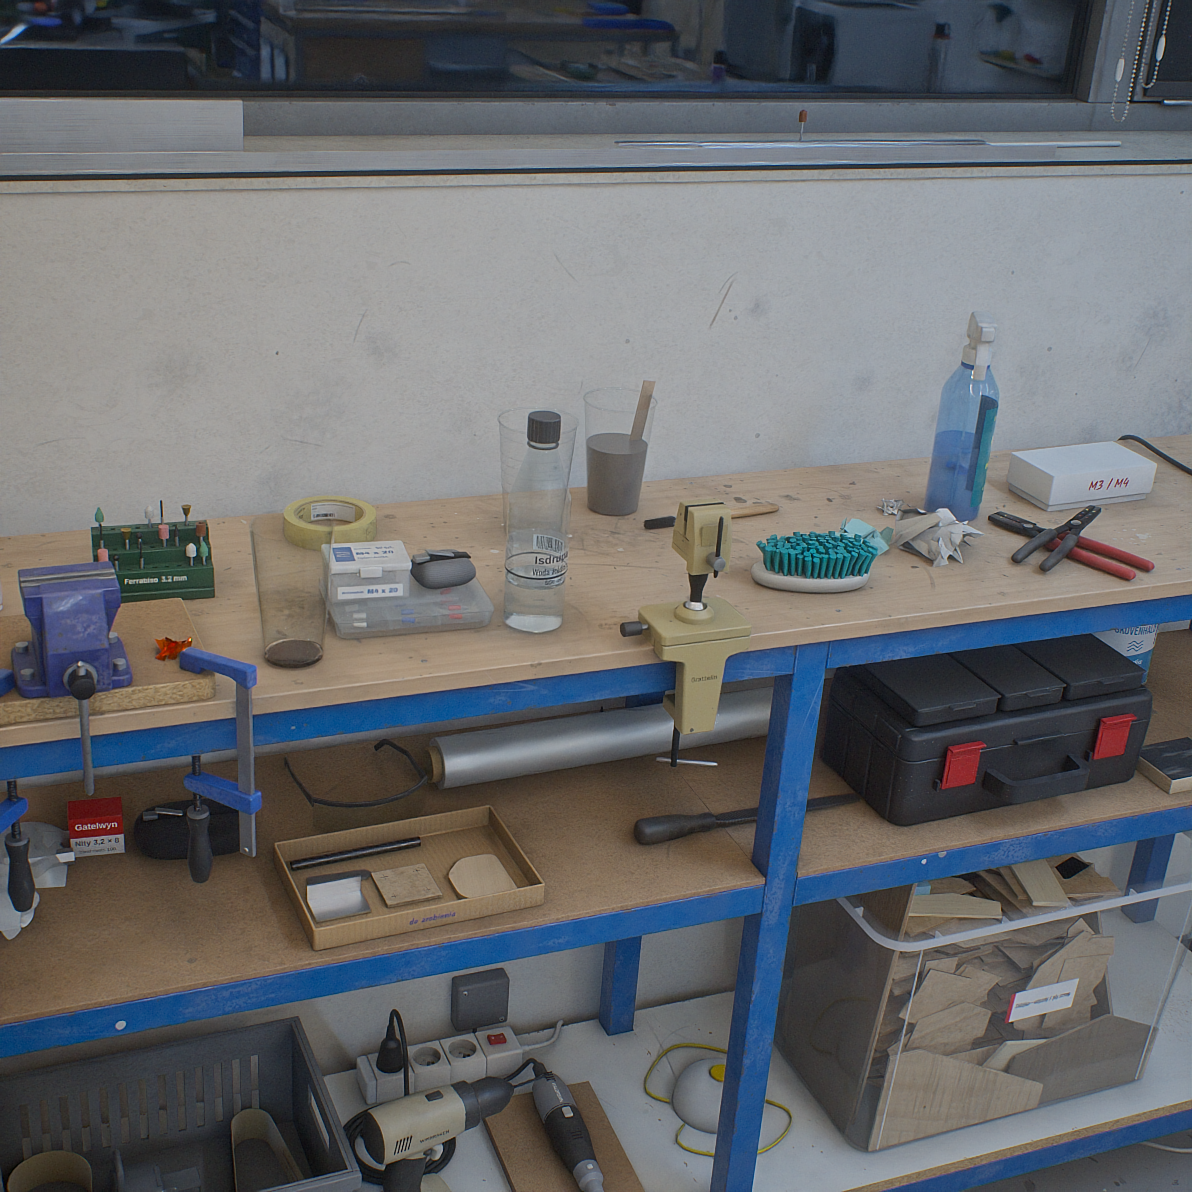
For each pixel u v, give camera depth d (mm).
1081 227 2298
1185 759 2213
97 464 1930
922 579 1930
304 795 2037
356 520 1961
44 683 1513
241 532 1924
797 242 2145
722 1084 2327
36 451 1898
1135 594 1955
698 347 2156
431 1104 2014
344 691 1618
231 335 1924
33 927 1774
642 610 1753
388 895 1850
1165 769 2186
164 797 2013
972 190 2209
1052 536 2013
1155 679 2464
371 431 2038
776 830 1916
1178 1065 2506
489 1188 2197
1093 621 1962
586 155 1993
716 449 2231
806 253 2157
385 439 2049
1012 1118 2380
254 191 1866
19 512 1920
